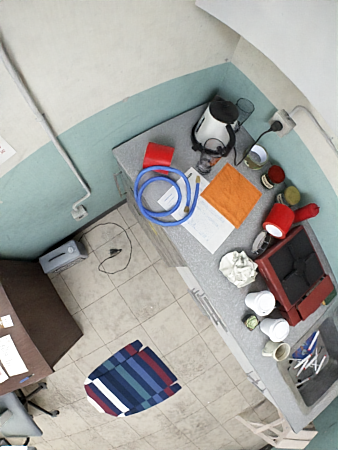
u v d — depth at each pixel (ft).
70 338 4.468
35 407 4.474
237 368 5.442
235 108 2.499
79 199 4.039
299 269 2.644
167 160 2.732
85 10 1.013
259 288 2.892
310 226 3.086
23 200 2.823
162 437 4.938
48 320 4.080
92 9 1.033
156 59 1.940
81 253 5.002
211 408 5.192
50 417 4.816
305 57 0.916
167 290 5.707
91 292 5.585
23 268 4.360
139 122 2.957
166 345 5.474
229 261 2.920
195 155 3.136
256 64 2.211
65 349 3.934
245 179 3.120
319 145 2.169
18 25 0.820
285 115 2.322
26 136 1.880
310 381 3.174
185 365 5.404
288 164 2.884
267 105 2.555
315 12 0.593
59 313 4.780
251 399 5.273
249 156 2.996
